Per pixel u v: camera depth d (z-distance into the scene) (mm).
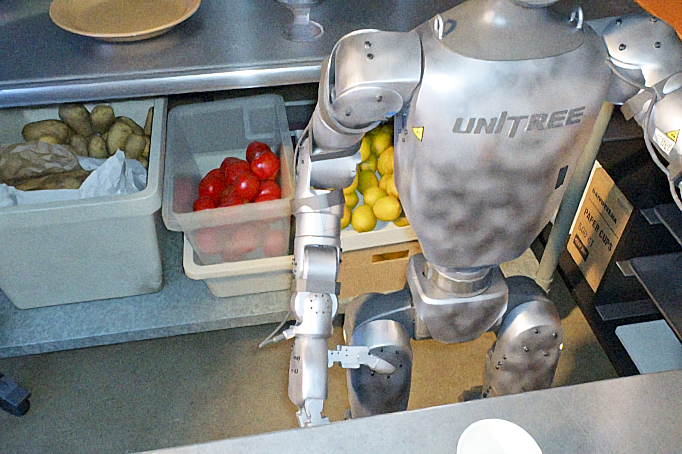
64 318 1467
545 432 520
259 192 1515
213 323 1477
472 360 1669
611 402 541
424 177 665
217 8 1149
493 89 595
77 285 1450
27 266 1373
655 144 616
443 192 671
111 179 1295
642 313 1589
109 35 994
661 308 1352
